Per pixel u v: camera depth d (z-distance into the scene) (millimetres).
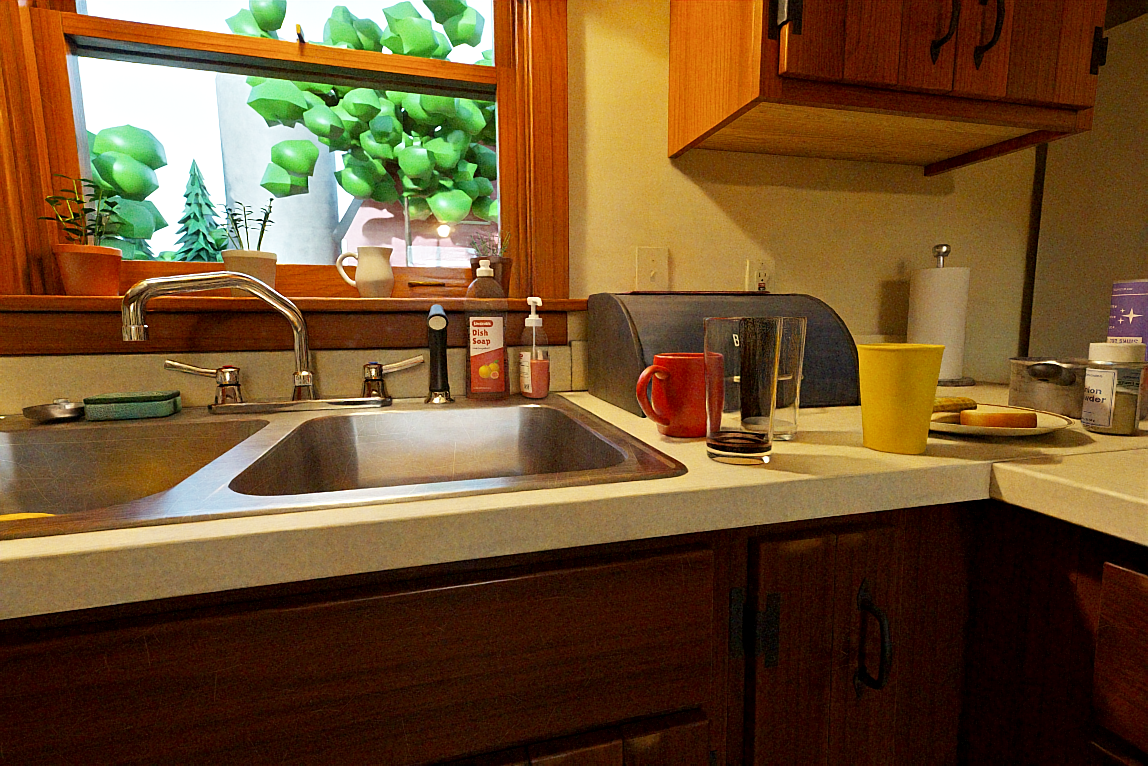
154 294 652
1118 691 456
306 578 371
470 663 432
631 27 1025
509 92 1026
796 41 761
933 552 574
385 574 427
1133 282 801
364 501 409
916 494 505
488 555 403
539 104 978
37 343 825
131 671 370
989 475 526
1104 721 467
